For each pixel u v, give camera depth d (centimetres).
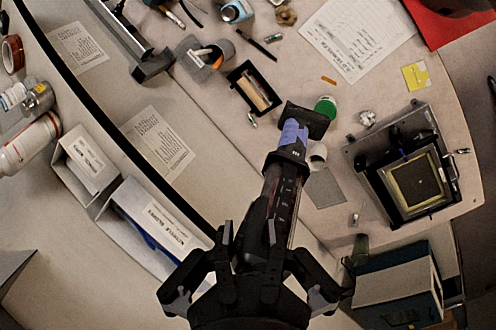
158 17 75.8
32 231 40.8
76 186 48.1
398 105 67.4
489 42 93.4
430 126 64.3
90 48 67.4
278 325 12.4
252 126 90.3
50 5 58.3
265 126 88.5
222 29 72.6
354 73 67.3
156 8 73.9
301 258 19.9
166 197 44.5
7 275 32.1
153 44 82.9
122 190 42.2
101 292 47.3
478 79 111.7
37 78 39.5
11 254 34.8
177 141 80.5
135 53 72.6
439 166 64.3
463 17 40.4
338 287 16.9
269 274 17.9
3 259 32.8
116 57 74.3
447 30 46.1
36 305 34.6
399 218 80.6
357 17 57.5
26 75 40.5
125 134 67.9
